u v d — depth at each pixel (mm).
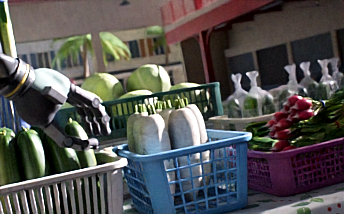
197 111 1140
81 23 23907
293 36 20016
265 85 22883
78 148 806
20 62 717
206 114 1758
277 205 995
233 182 1095
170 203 960
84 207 936
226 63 26067
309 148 1036
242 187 1009
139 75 1820
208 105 1761
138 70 1838
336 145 1073
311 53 19246
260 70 23073
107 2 24334
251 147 1177
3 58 681
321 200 977
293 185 1042
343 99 1130
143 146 1005
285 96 1467
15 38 22906
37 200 911
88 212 911
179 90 1715
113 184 923
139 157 942
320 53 18724
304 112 1070
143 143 1002
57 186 954
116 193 928
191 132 1028
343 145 1080
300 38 19597
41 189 914
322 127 1094
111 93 1773
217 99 1767
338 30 17552
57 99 719
